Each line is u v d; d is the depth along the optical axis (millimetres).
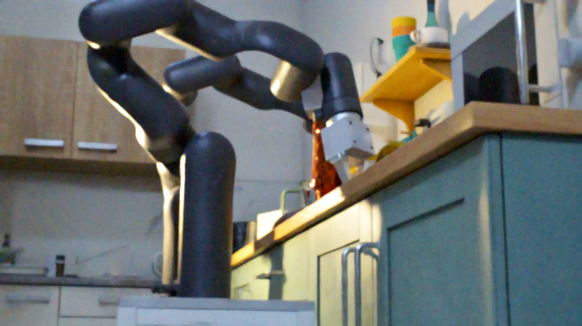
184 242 1490
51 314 3406
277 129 4384
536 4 1184
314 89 1548
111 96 1527
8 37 3863
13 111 3794
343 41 3750
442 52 2358
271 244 1986
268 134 4367
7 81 3818
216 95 4353
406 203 1159
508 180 924
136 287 3547
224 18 1541
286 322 1298
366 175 1276
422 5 2818
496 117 926
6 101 3797
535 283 904
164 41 4357
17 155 3756
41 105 3827
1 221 3977
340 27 3813
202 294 1454
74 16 4283
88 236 4048
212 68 2042
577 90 1067
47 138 3801
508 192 921
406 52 2529
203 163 1499
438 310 1043
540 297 902
